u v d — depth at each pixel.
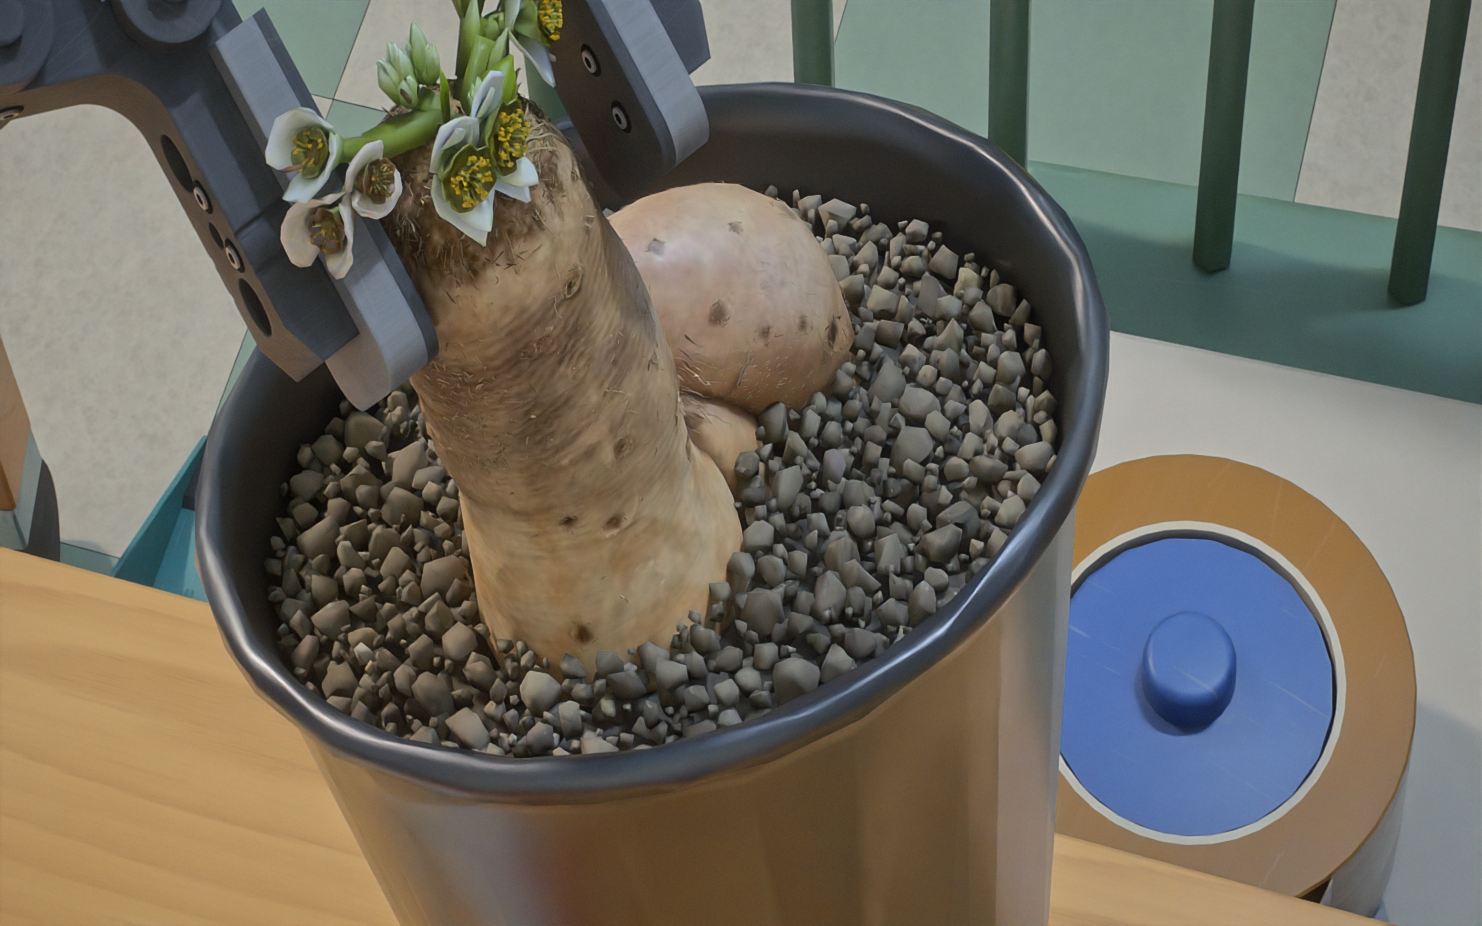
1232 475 0.929
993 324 0.465
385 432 0.476
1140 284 1.056
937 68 1.679
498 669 0.447
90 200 1.678
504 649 0.435
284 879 0.639
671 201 0.448
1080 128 1.656
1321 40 1.670
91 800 0.650
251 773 0.650
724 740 0.403
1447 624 0.968
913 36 1.689
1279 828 0.879
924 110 0.481
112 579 0.672
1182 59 1.671
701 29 0.413
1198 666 0.891
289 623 0.449
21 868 0.644
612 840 0.415
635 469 0.423
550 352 0.408
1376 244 1.057
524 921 0.431
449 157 0.390
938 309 0.468
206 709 0.657
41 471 1.546
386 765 0.413
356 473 0.467
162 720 0.657
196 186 0.395
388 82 0.394
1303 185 1.631
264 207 0.393
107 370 1.630
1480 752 0.949
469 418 0.415
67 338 1.641
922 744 0.423
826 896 0.428
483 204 0.392
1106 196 1.073
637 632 0.432
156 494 1.596
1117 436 1.005
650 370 0.422
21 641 0.667
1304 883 0.872
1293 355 1.040
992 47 1.027
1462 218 1.615
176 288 1.650
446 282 0.400
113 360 1.633
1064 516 0.421
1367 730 0.891
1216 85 1.015
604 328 0.414
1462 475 0.991
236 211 0.392
